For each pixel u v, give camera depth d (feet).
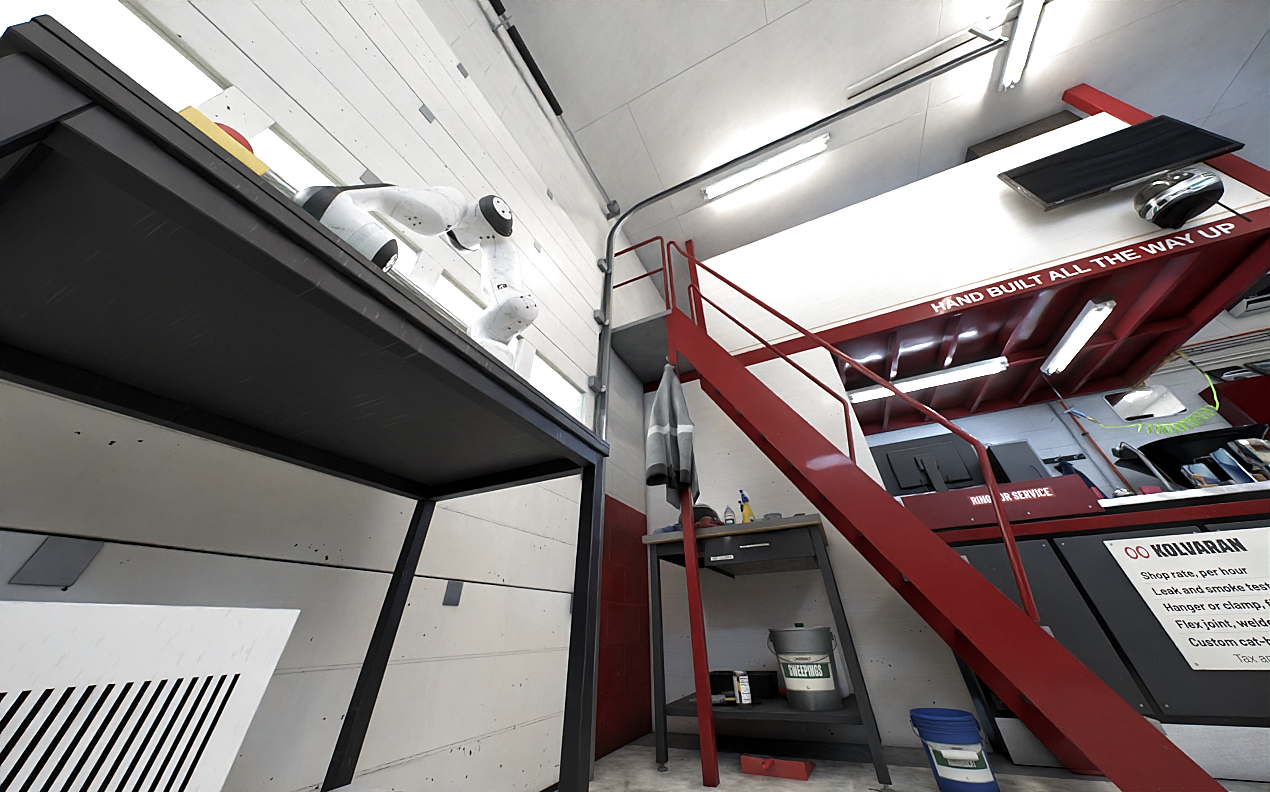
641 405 10.792
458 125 6.118
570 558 5.745
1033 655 3.833
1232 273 8.304
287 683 2.594
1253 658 4.346
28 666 0.854
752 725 6.296
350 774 2.398
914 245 9.999
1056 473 11.330
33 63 0.878
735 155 11.824
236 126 3.220
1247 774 4.013
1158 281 8.425
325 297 1.370
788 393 9.228
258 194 1.205
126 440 2.250
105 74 0.959
